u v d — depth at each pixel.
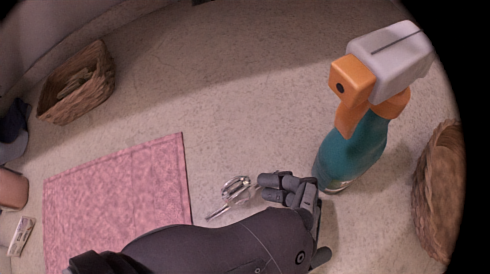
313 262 0.174
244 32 0.371
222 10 0.408
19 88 0.577
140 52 0.436
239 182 0.273
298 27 0.342
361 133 0.147
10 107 0.586
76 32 0.472
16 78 0.576
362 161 0.168
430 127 0.227
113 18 0.471
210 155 0.323
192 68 0.377
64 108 0.389
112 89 0.413
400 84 0.072
